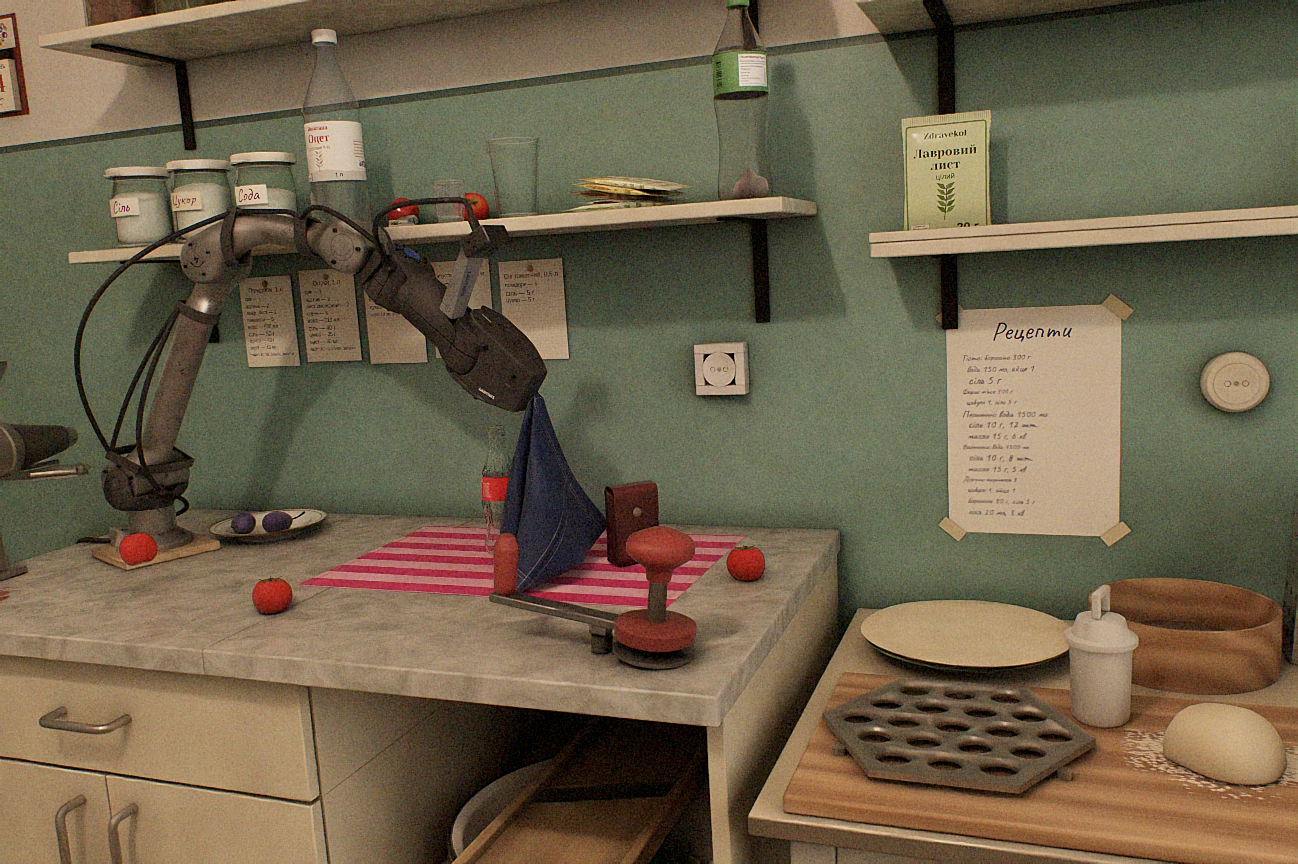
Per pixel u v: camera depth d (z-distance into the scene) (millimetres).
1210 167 1271
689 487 1571
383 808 1296
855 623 1437
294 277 1752
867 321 1441
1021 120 1334
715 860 1010
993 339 1388
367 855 1266
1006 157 1347
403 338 1694
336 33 1621
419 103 1620
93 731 1215
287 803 1184
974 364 1401
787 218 1455
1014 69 1327
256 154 1533
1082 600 1404
